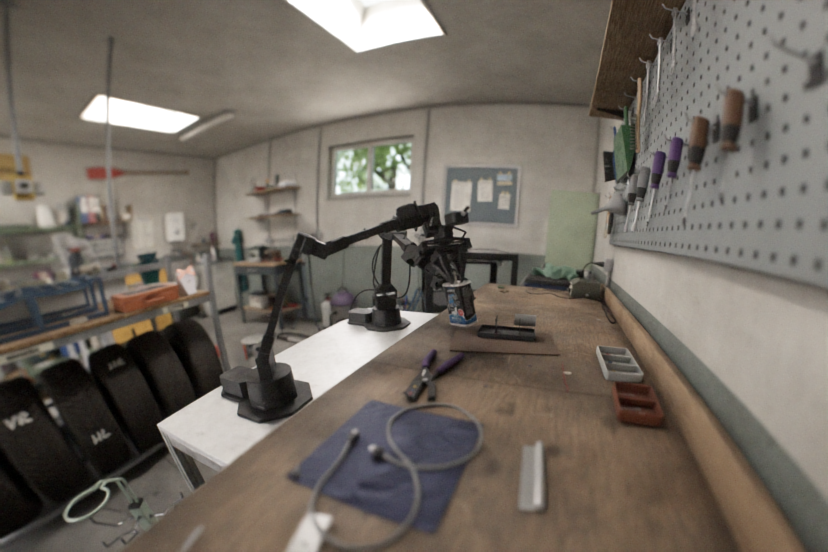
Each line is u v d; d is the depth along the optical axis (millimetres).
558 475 378
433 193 2884
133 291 883
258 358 564
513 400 560
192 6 629
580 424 496
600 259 1971
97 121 1104
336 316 3105
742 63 278
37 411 429
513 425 484
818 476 186
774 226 270
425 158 2767
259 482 287
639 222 919
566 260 2431
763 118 262
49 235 1207
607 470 388
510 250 2940
